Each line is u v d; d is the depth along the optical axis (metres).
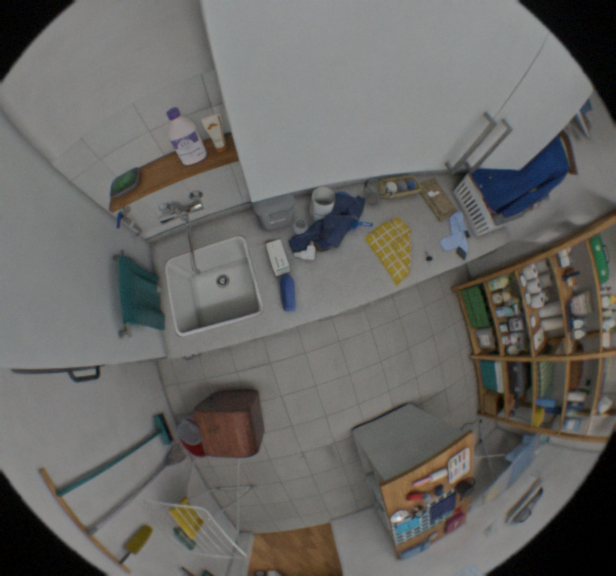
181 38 0.232
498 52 0.097
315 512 1.319
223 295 1.225
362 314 1.835
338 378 1.702
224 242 1.010
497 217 1.109
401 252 1.013
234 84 0.187
